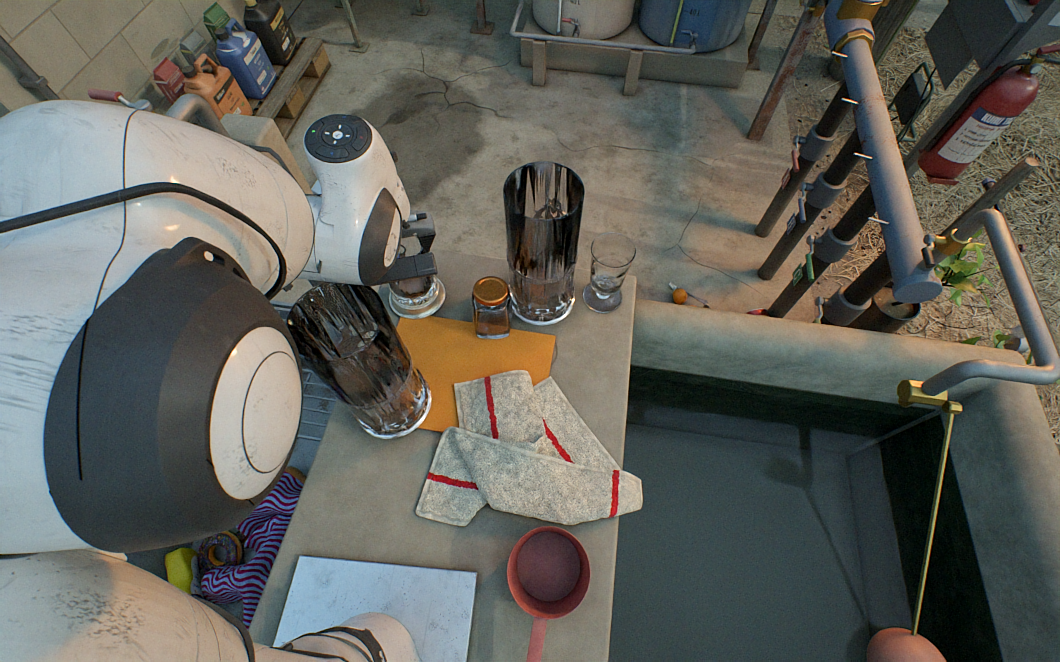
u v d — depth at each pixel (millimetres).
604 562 737
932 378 814
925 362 962
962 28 1841
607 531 758
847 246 1406
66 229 201
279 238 303
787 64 2032
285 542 748
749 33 2799
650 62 2505
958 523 974
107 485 150
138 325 160
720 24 2332
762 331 990
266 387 186
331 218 517
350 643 519
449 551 743
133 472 151
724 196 2180
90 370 150
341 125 517
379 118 2427
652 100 2503
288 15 2868
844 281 1957
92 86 2011
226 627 289
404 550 744
